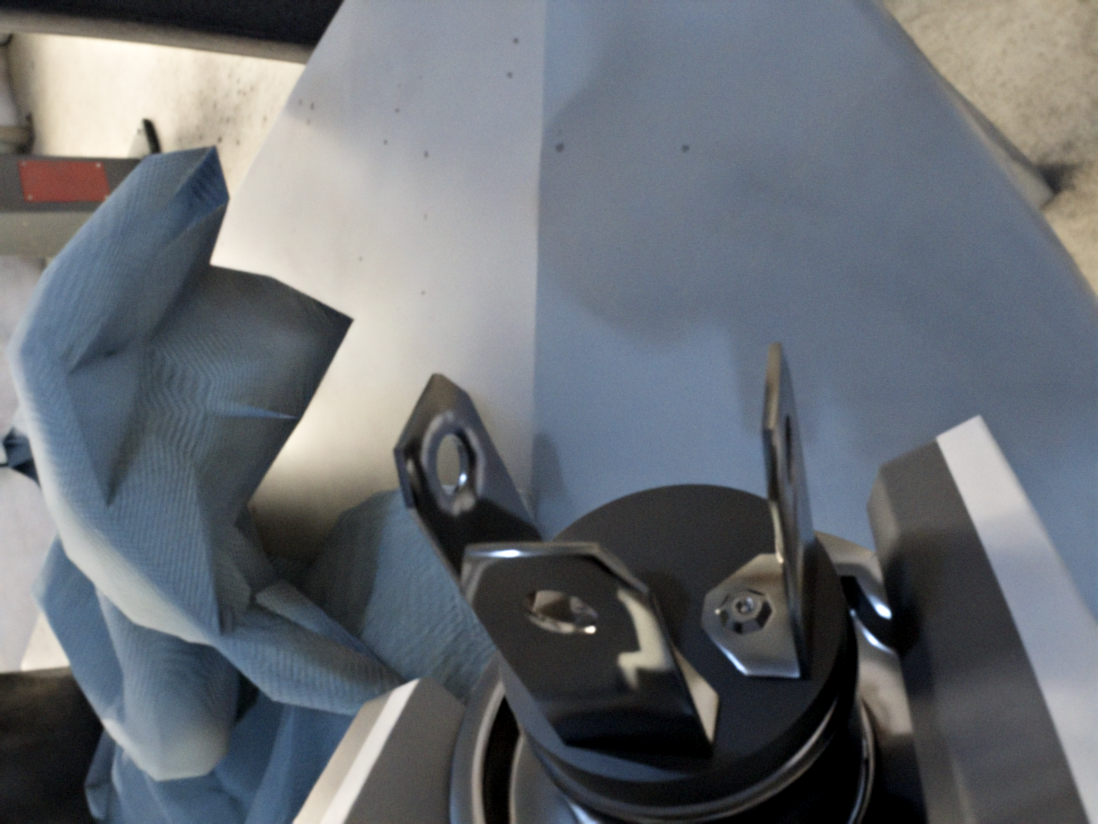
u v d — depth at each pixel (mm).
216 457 173
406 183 252
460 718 68
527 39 212
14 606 2398
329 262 286
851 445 166
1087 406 134
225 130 1873
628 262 199
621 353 204
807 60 162
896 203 154
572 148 206
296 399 192
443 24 233
